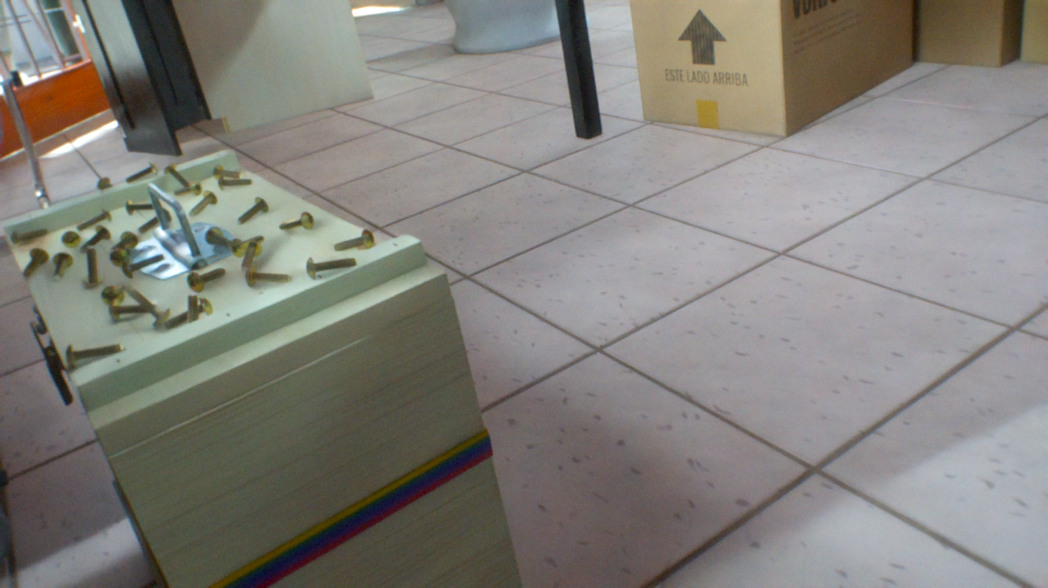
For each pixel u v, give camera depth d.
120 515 0.841
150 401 0.438
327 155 1.914
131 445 0.435
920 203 1.157
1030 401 0.757
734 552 0.660
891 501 0.679
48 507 0.875
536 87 2.146
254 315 0.477
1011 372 0.798
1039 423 0.729
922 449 0.726
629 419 0.836
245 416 0.465
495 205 1.438
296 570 0.508
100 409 0.440
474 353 1.004
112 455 0.430
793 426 0.783
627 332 0.988
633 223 1.267
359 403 0.505
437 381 0.534
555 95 2.039
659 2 1.573
